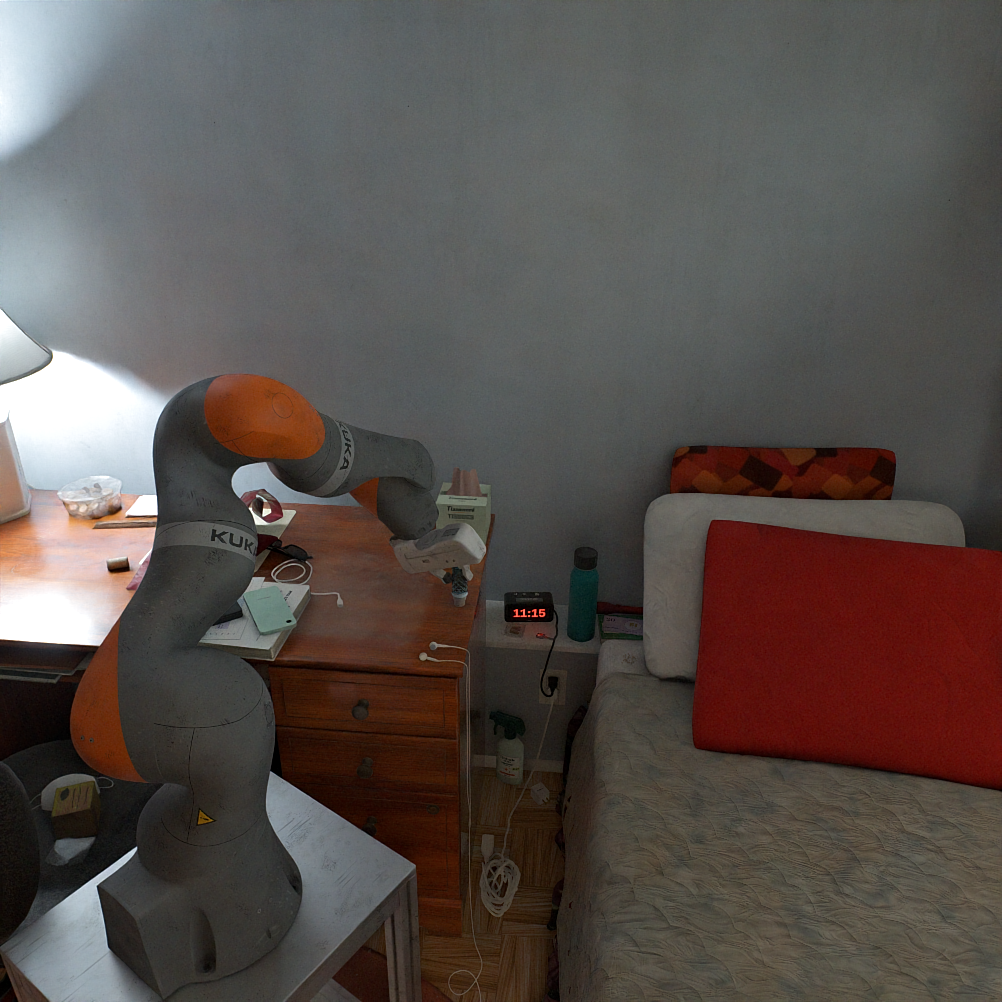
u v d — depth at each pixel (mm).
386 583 1814
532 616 2231
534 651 2195
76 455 2251
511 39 1730
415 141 1832
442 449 2149
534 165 1832
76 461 2260
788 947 1322
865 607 1714
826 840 1511
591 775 1718
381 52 1761
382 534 2006
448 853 1778
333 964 1199
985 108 1709
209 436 1183
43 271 2035
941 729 1623
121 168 1912
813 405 2013
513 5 1703
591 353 2005
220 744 1025
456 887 1822
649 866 1452
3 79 1850
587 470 2140
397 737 1649
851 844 1503
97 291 2045
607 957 1319
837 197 1807
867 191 1797
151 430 2199
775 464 1998
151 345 2094
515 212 1879
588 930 1420
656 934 1338
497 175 1848
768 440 2062
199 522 1118
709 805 1578
